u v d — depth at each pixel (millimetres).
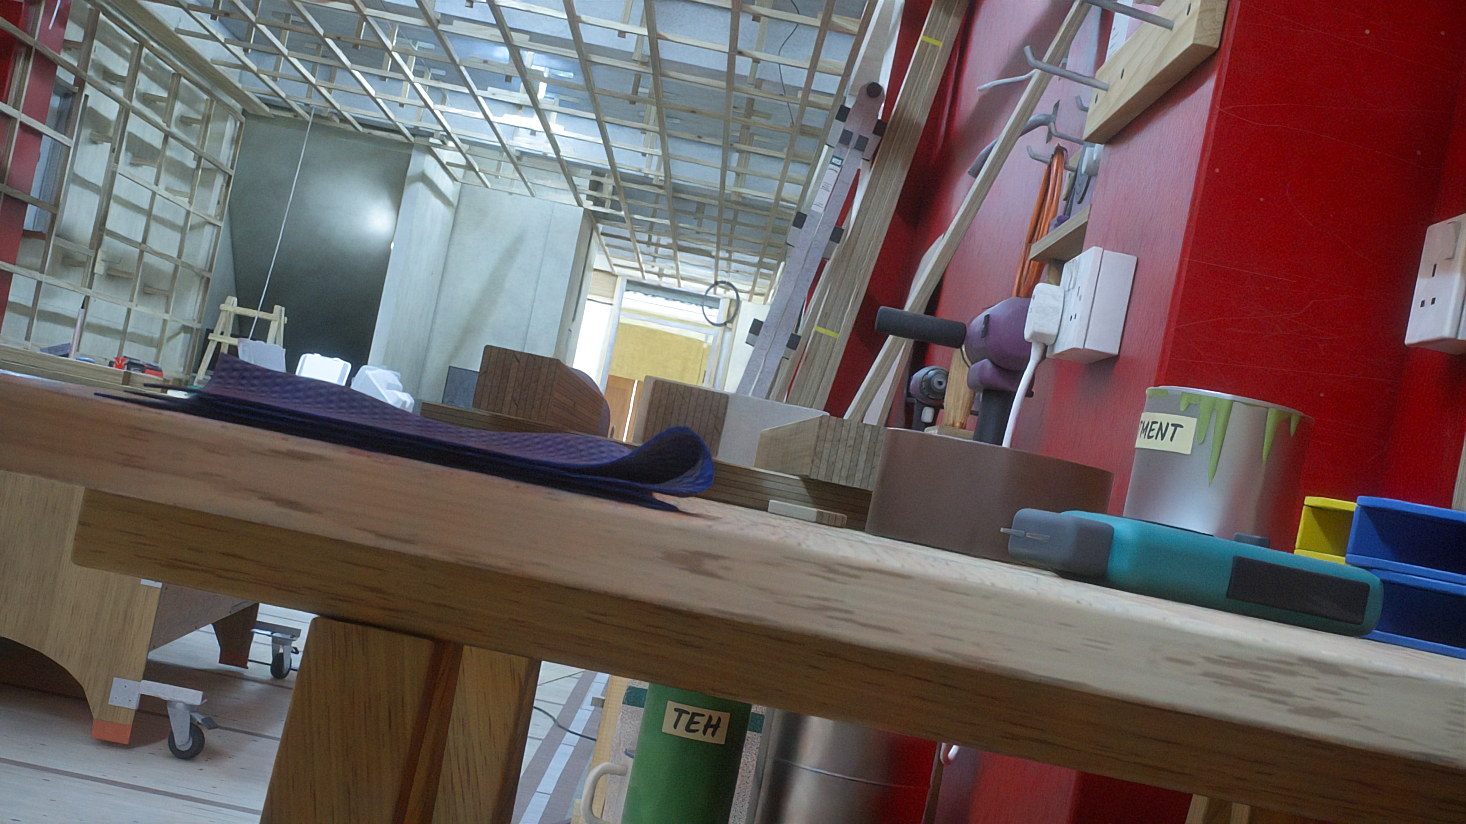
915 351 5986
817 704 702
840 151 6393
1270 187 1658
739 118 11669
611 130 15202
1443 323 1460
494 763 1184
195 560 701
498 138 14210
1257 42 1660
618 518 448
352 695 690
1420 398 1601
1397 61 1661
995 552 937
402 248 15457
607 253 20535
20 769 4037
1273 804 703
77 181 12563
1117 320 1833
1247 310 1655
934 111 6881
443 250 17344
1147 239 1811
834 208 6389
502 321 17554
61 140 11477
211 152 15107
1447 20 1662
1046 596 449
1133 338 1782
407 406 9731
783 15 8925
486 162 17581
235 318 17252
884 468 976
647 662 702
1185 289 1655
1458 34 1662
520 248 17569
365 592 701
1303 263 1657
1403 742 449
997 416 2336
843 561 448
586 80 11339
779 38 10758
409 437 569
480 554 447
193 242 15091
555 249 17471
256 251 16637
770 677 702
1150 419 1471
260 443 447
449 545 447
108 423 447
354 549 701
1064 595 474
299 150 15634
